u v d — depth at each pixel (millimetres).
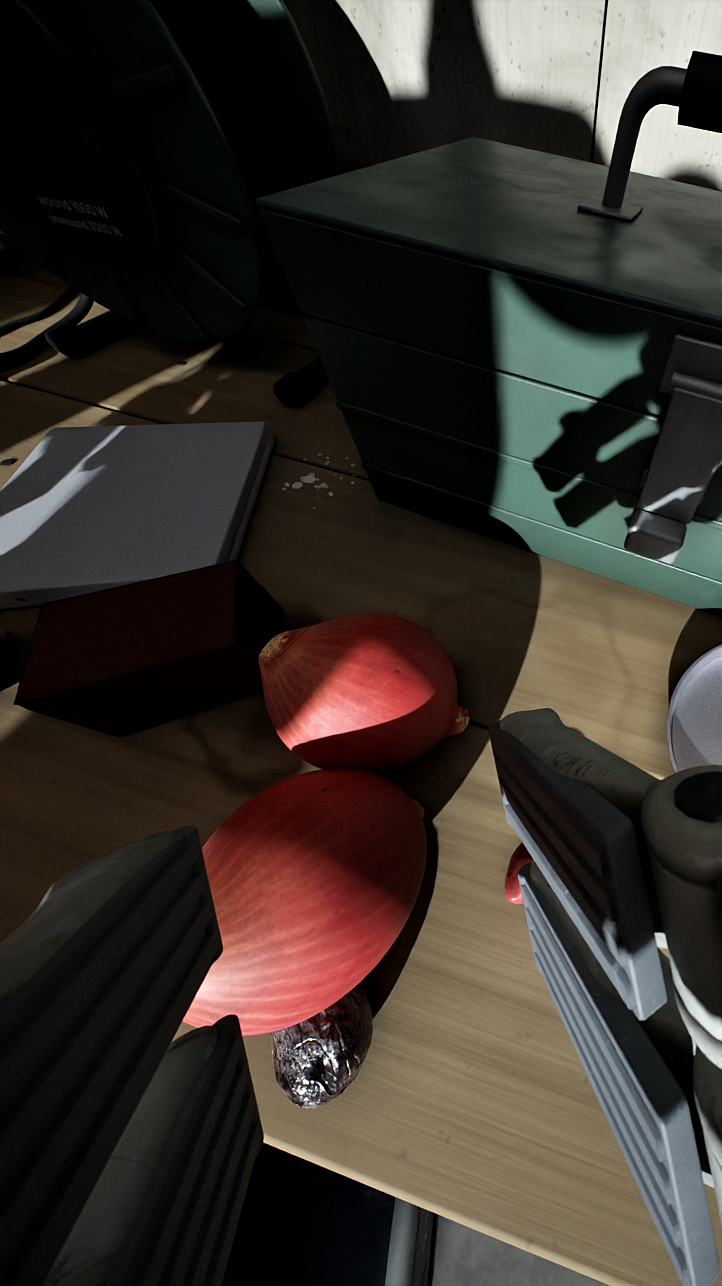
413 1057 148
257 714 208
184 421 328
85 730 197
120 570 228
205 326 333
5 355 338
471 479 248
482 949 166
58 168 252
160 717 196
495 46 318
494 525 276
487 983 161
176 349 384
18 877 165
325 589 254
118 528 243
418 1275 495
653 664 247
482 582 268
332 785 138
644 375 165
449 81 339
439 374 197
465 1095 144
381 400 223
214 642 176
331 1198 481
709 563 235
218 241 278
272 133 311
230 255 284
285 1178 486
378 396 222
